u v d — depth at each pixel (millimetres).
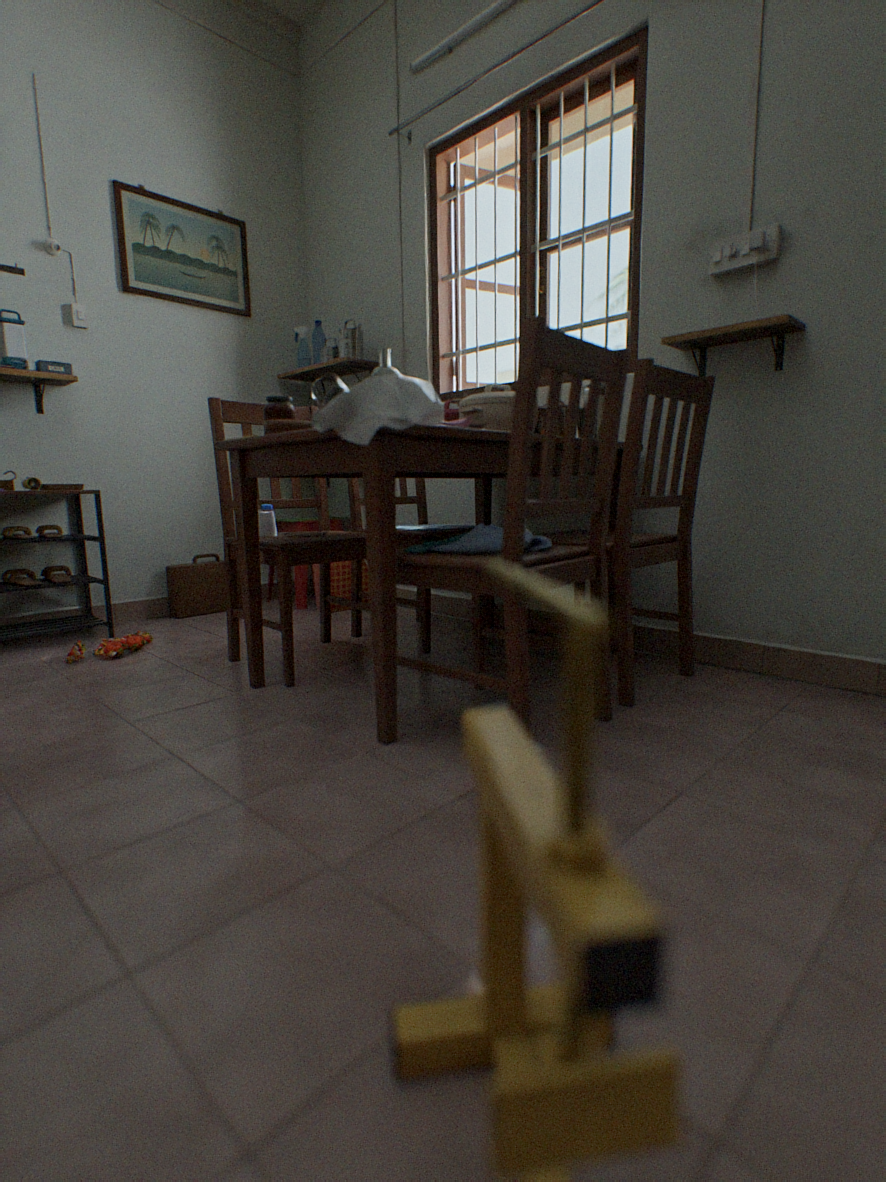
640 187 2094
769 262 1821
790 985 745
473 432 1509
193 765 1370
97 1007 728
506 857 613
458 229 2694
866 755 1372
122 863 1010
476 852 1027
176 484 3017
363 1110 602
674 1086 416
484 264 2631
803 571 1860
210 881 960
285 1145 571
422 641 2277
